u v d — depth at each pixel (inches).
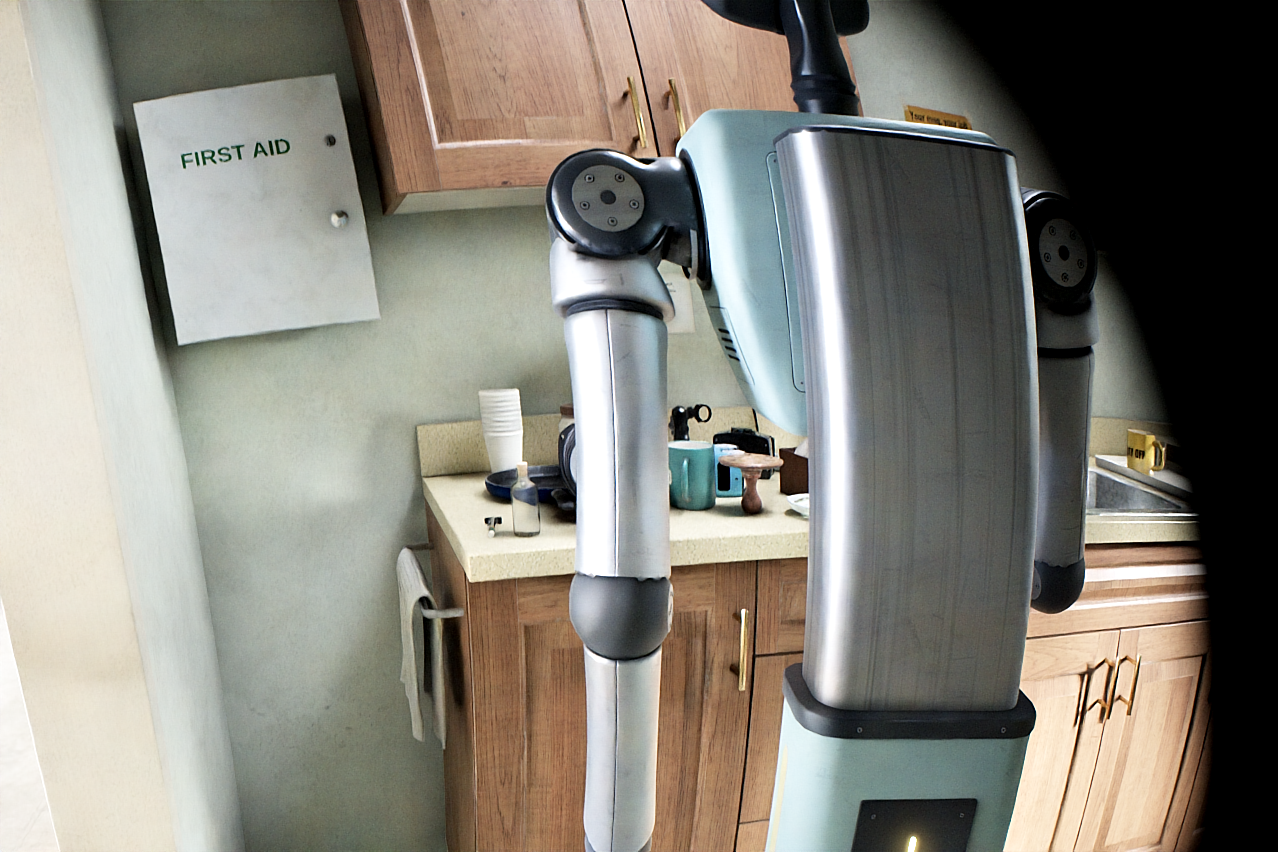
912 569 20.11
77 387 44.70
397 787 79.79
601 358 27.18
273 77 59.21
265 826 83.57
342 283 59.51
